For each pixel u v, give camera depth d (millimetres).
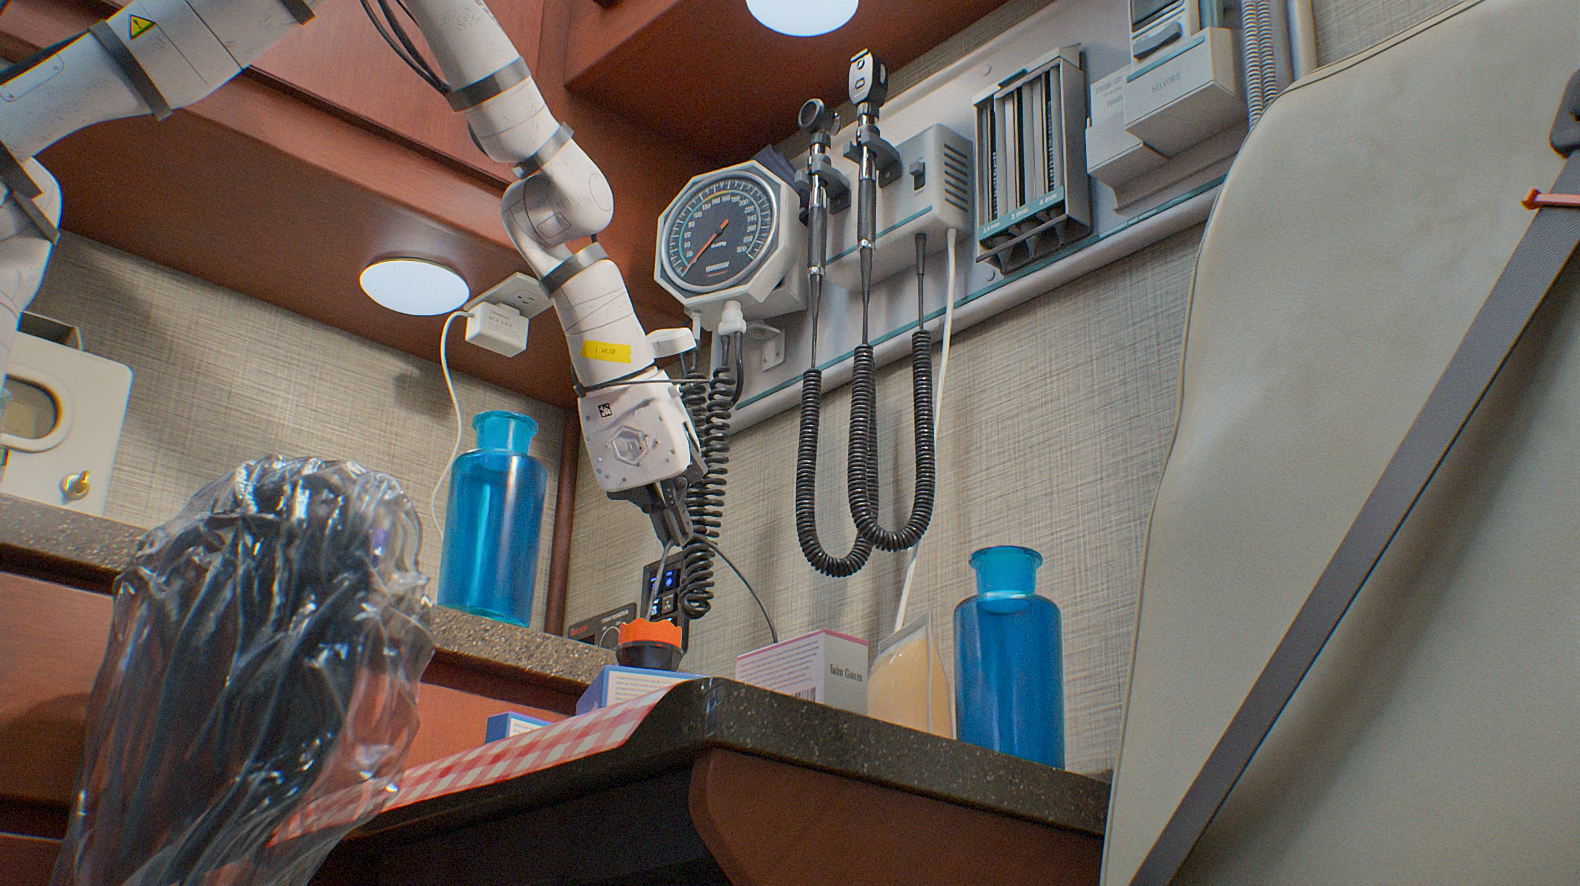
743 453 2048
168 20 1462
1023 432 1710
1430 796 1017
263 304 2093
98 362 1805
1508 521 1077
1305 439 1227
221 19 1472
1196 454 1273
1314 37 1580
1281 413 1251
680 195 2029
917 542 1680
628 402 1681
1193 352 1343
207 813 971
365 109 1862
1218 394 1299
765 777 1080
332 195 1874
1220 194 1392
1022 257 1752
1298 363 1264
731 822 1051
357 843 1345
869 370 1743
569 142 1651
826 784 1112
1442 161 1248
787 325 2026
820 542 1892
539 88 2069
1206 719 1154
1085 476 1631
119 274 1983
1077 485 1635
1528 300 1120
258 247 1978
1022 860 1215
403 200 1885
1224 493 1241
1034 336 1740
